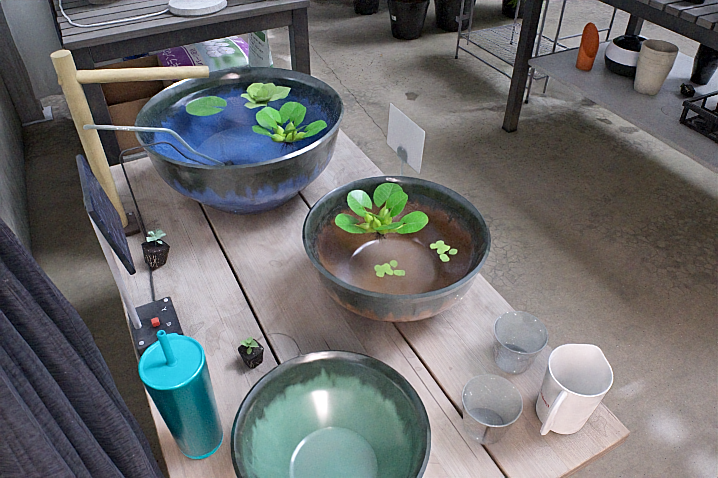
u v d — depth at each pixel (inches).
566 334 59.16
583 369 32.82
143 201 50.08
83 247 69.57
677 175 82.12
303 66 63.50
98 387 20.36
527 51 82.00
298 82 52.39
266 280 42.53
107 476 19.56
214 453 31.84
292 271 43.28
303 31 60.88
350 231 38.24
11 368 14.00
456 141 88.98
